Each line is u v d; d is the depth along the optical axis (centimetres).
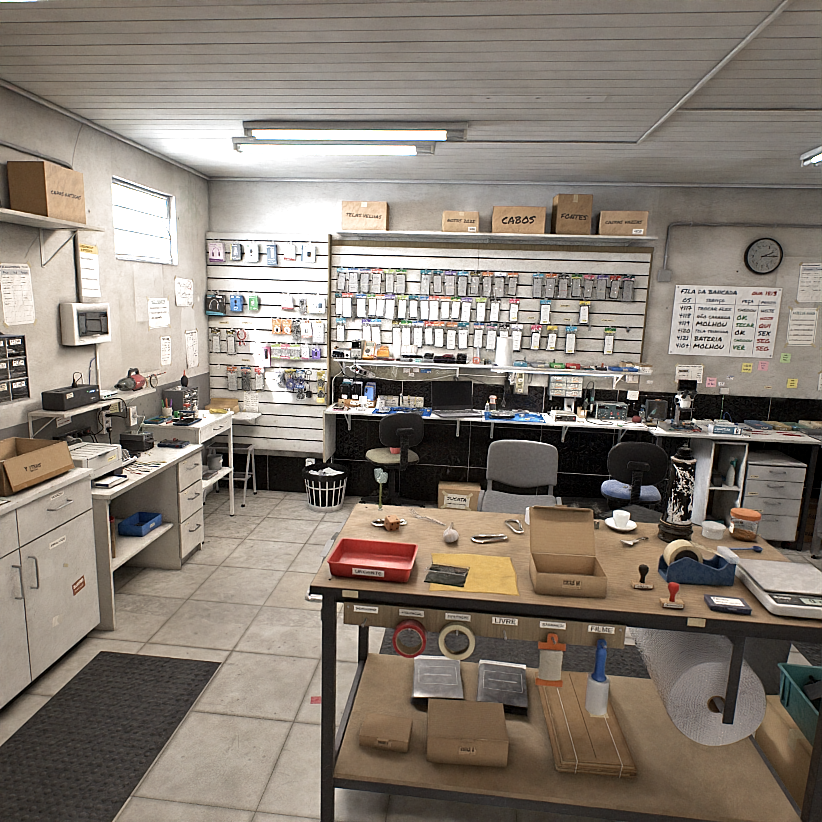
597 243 478.2
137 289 404.7
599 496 513.7
